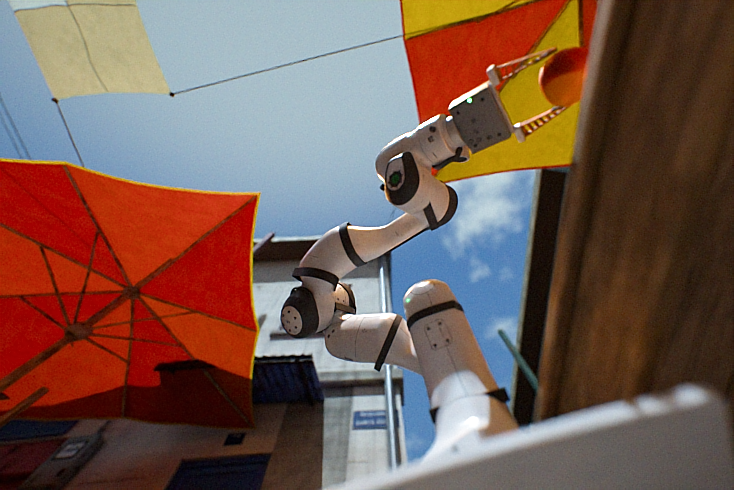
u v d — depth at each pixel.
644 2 0.260
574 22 1.765
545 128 1.838
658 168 0.249
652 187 0.254
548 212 5.149
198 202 1.710
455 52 1.884
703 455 0.218
